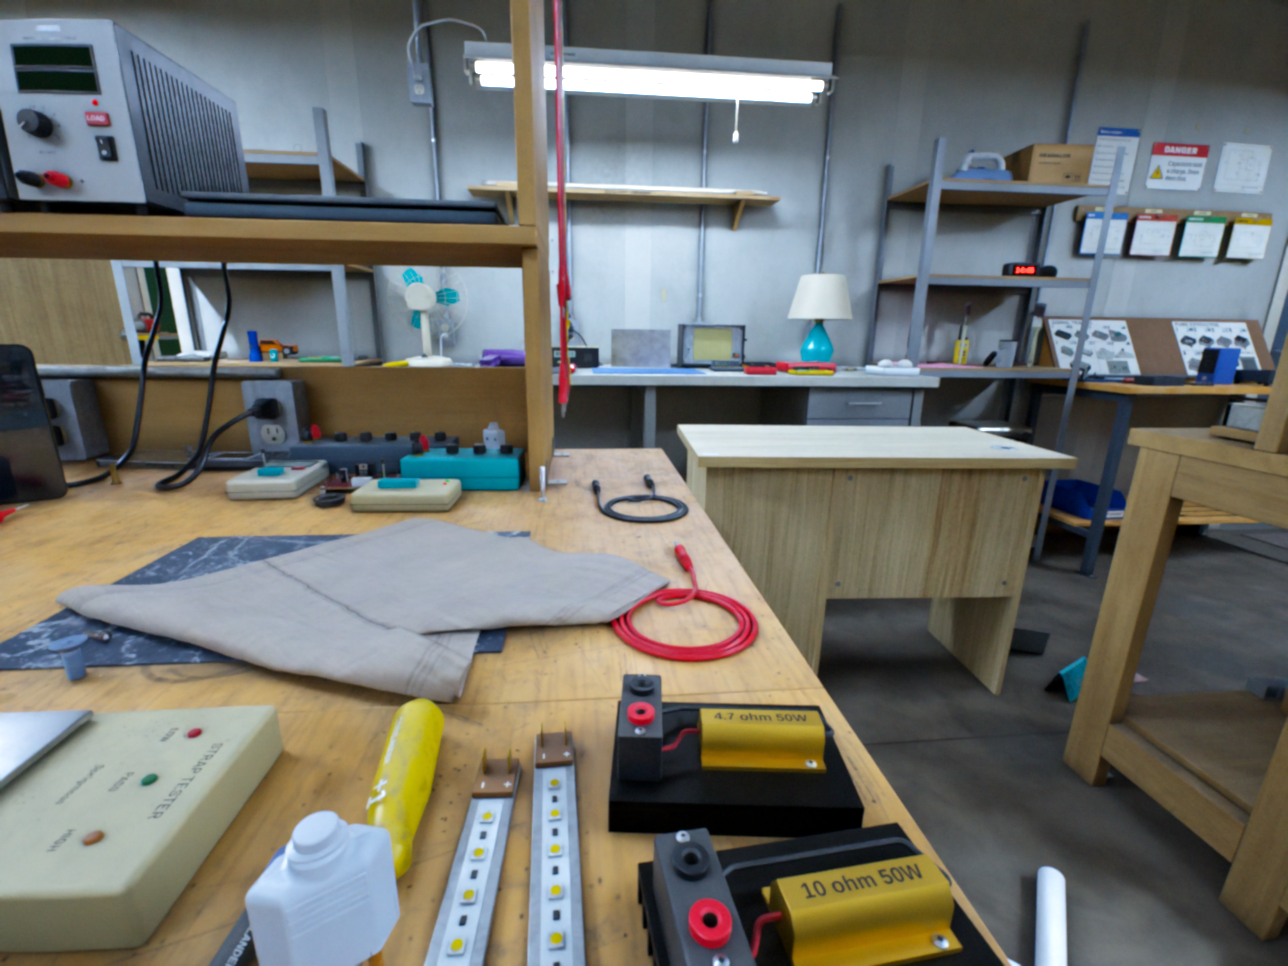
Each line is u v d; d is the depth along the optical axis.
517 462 0.701
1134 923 1.056
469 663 0.293
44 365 0.837
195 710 0.256
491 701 0.307
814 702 0.309
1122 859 1.187
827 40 2.441
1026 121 2.600
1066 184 2.303
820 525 1.575
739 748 0.242
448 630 0.364
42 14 2.170
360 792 0.245
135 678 0.322
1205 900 1.098
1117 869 1.164
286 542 0.525
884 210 2.622
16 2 2.149
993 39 2.499
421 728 0.252
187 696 0.307
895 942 0.169
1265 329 2.962
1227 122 2.682
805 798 0.224
